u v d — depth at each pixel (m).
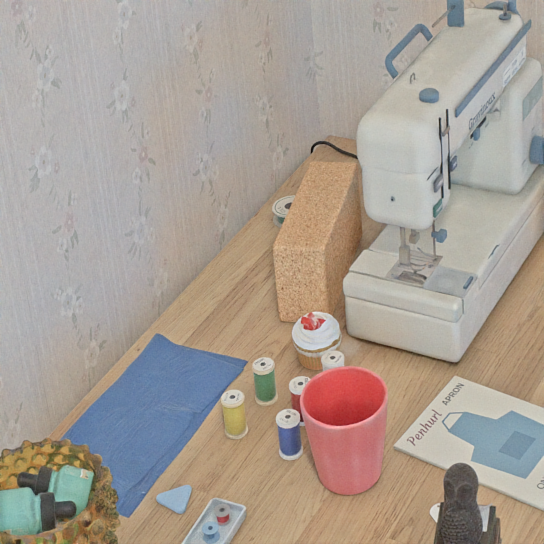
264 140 2.284
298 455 1.747
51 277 1.858
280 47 2.281
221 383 1.887
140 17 1.938
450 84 1.810
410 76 1.818
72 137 1.850
